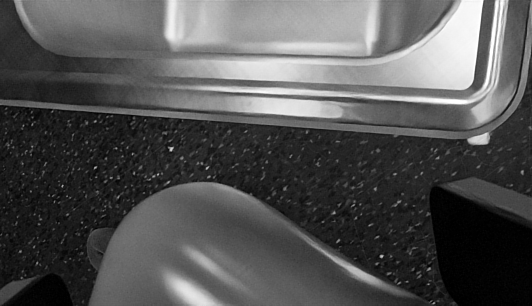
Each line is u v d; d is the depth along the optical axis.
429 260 0.186
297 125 0.198
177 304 0.052
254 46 0.349
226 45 0.356
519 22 0.166
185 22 0.367
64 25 0.263
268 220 0.064
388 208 0.190
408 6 0.287
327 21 0.333
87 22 0.286
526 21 0.166
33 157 0.245
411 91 0.179
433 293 0.187
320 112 0.191
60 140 0.239
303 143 0.199
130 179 0.227
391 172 0.188
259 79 0.200
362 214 0.193
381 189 0.190
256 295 0.051
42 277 0.062
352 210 0.194
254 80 0.200
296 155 0.200
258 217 0.063
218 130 0.210
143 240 0.058
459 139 0.179
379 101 0.181
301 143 0.199
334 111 0.189
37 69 0.236
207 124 0.212
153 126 0.221
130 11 0.330
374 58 0.185
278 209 0.205
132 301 0.054
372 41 0.323
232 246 0.056
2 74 0.239
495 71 0.167
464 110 0.172
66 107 0.234
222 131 0.210
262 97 0.196
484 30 0.170
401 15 0.304
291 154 0.201
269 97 0.195
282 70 0.196
